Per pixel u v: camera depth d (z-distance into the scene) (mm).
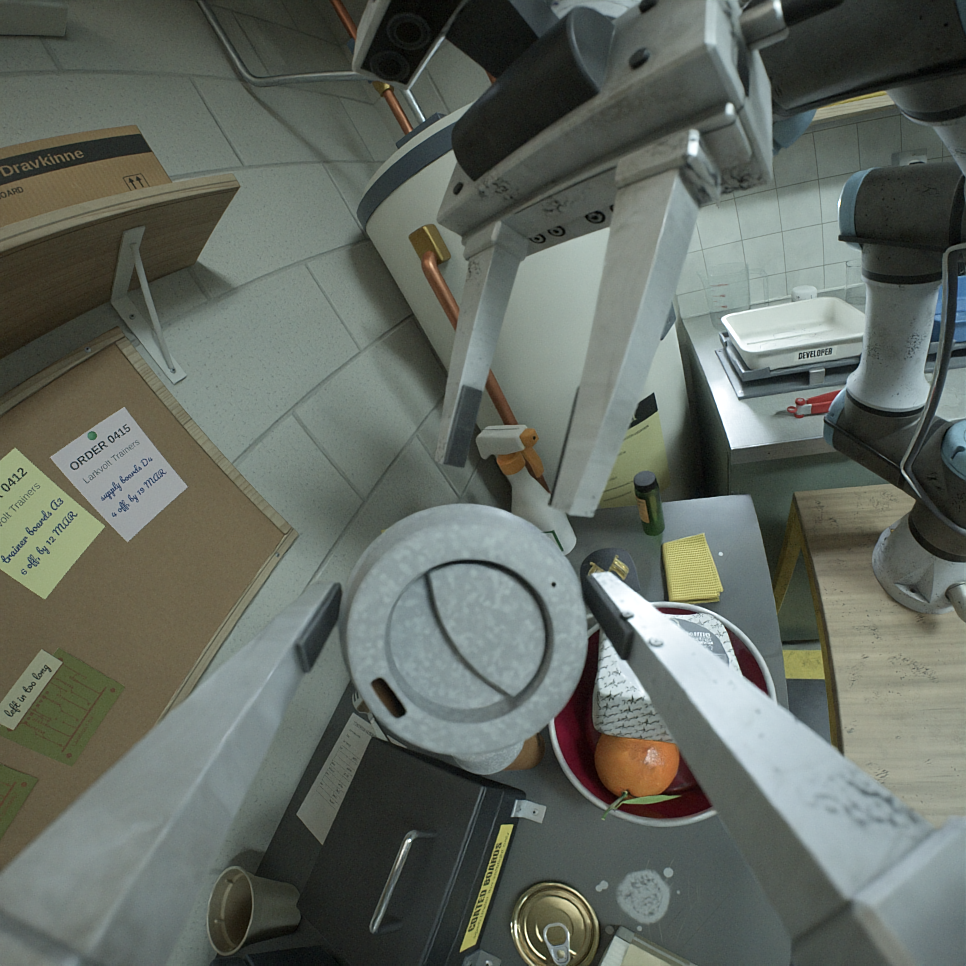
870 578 299
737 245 668
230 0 294
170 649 289
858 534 341
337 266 568
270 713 55
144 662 262
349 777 368
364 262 629
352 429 585
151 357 308
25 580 180
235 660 60
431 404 783
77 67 160
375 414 635
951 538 195
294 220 482
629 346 74
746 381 533
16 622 168
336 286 566
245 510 399
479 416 725
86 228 152
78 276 186
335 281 564
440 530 86
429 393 780
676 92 52
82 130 191
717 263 719
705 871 173
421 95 621
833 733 237
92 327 247
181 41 254
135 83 224
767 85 59
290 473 474
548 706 79
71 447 227
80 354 231
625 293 75
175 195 203
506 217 119
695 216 71
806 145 448
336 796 350
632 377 78
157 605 288
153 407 305
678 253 72
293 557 462
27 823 122
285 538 442
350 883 190
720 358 622
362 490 591
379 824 228
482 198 115
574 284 457
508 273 131
